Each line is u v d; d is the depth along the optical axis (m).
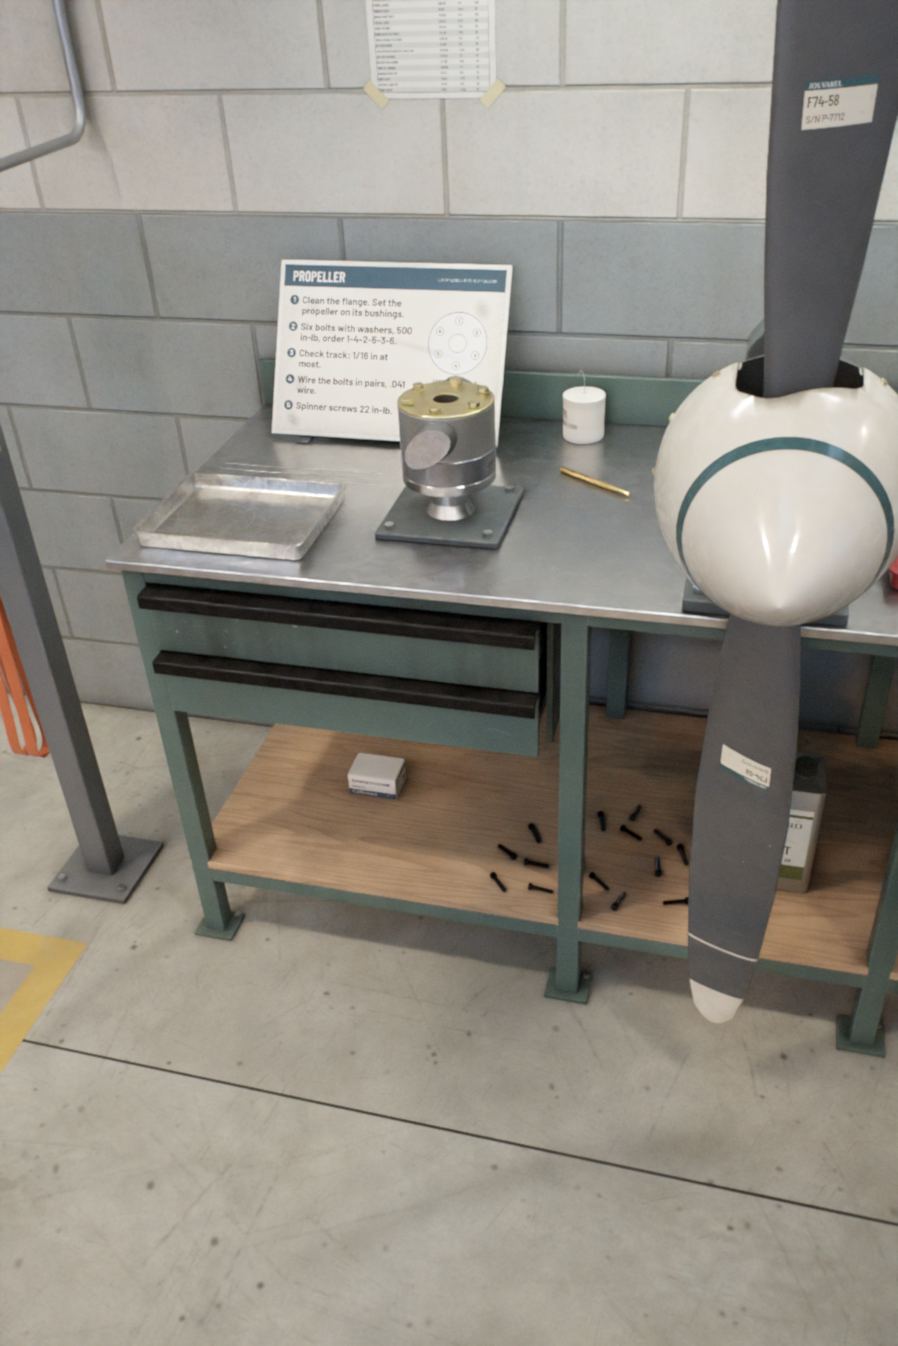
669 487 1.244
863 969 1.880
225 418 2.360
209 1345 1.625
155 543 1.793
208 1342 1.629
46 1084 1.999
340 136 1.980
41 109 2.090
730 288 1.957
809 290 1.136
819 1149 1.830
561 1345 1.603
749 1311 1.629
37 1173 1.859
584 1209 1.766
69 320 2.324
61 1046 2.064
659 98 1.820
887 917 1.803
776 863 1.568
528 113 1.882
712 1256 1.697
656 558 1.699
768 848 1.558
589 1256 1.705
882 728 2.377
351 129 1.969
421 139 1.949
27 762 2.757
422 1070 1.987
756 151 1.827
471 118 1.909
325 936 2.253
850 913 1.976
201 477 1.962
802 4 1.002
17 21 2.011
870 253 1.869
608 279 2.001
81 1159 1.876
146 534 1.783
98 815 2.324
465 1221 1.759
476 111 1.901
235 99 1.991
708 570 1.173
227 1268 1.715
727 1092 1.923
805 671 2.347
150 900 2.356
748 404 1.184
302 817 2.247
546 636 1.793
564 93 1.851
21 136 2.129
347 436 2.105
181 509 1.902
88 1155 1.881
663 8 1.749
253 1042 2.052
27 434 2.513
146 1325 1.652
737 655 1.429
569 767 1.796
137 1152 1.882
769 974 2.125
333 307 2.084
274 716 1.887
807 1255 1.691
